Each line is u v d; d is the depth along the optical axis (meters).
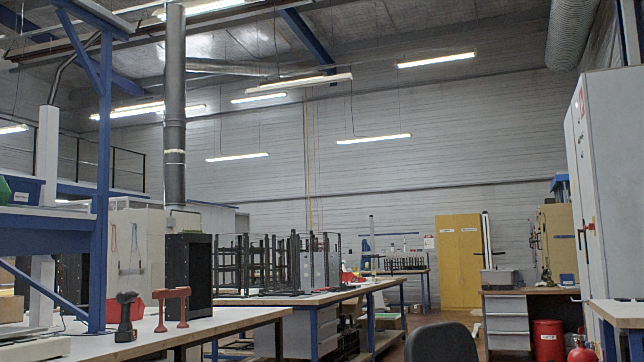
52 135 2.856
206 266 3.003
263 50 12.677
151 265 4.729
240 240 4.904
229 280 11.261
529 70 11.247
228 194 13.436
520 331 5.506
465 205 11.368
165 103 7.132
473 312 6.747
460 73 11.752
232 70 12.047
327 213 12.441
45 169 2.796
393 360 5.876
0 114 13.061
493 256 11.040
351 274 6.357
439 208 11.548
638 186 2.928
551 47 8.303
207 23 9.077
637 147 2.953
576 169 3.713
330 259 5.226
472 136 11.488
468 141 11.504
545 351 5.441
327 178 12.550
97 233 2.486
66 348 1.834
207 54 12.862
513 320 5.542
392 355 6.169
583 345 2.731
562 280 5.720
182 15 7.314
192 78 13.693
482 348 6.423
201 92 14.102
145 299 4.642
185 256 2.845
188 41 12.247
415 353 1.673
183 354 2.376
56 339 1.800
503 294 5.574
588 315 3.741
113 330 2.526
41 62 13.033
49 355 1.767
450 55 9.986
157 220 4.861
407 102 12.094
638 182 2.930
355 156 12.369
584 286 3.829
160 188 14.189
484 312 5.654
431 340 1.734
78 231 2.536
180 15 7.288
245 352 5.718
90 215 2.451
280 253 6.704
